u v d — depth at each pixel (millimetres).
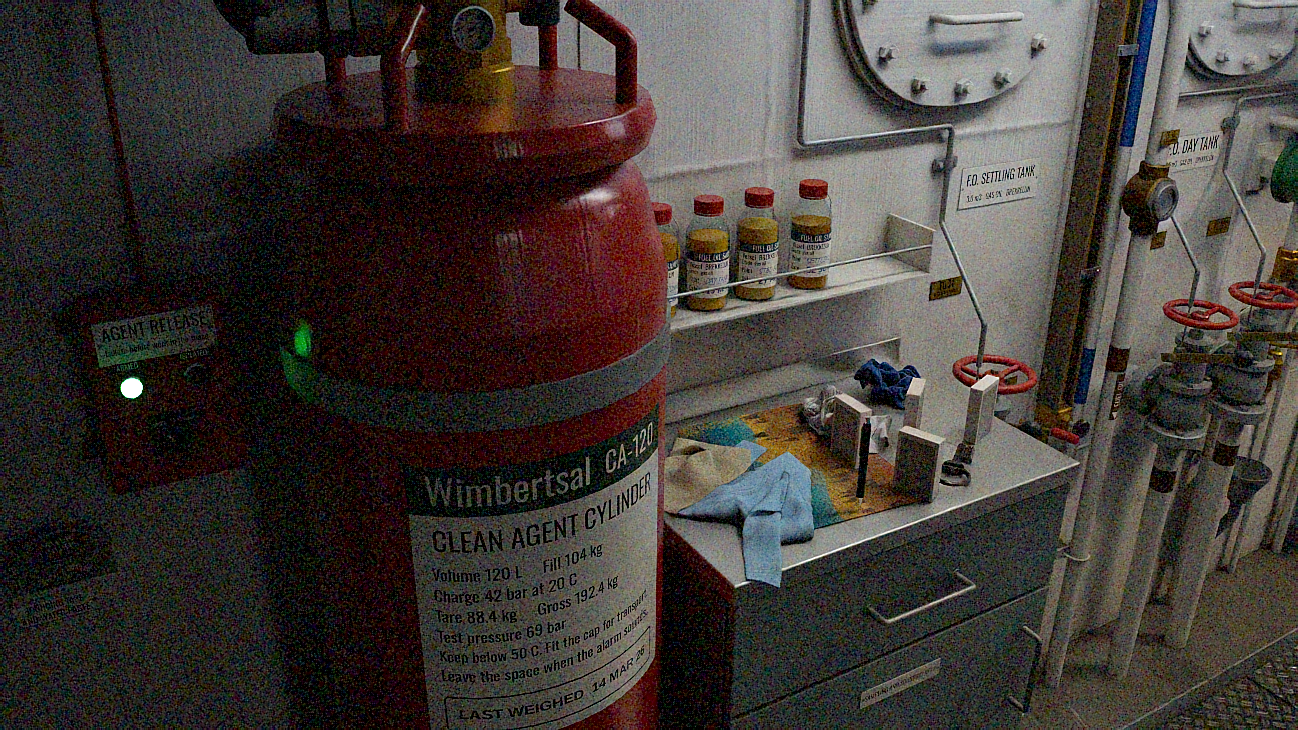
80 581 1171
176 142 1182
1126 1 1771
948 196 1815
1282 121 2194
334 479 1085
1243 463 2577
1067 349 2028
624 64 1033
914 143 1734
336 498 1095
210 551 1376
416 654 1128
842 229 1722
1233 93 2120
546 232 985
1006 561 1579
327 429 1063
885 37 1591
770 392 1759
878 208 1745
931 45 1641
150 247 1208
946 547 1490
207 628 1413
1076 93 1885
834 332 1794
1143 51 1875
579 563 1115
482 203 971
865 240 1756
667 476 1517
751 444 1608
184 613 1388
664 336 1138
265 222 1264
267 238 1272
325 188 1012
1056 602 2464
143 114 1155
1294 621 2623
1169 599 2678
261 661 1472
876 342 1846
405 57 917
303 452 1133
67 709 1352
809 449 1601
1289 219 2394
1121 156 1954
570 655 1155
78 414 1232
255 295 1241
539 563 1091
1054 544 1629
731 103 1532
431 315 972
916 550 1458
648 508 1186
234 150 1217
